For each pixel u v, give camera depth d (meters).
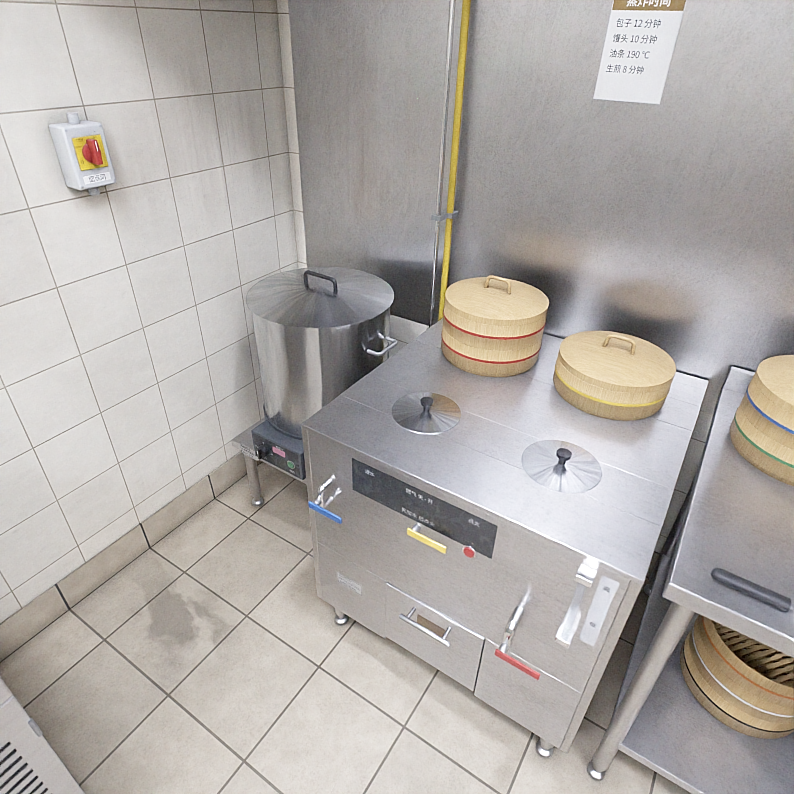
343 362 1.625
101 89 1.337
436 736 1.465
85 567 1.756
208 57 1.546
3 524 1.488
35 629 1.669
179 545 1.974
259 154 1.812
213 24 1.527
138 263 1.572
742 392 1.429
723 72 1.173
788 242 1.248
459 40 1.434
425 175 1.667
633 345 1.332
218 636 1.687
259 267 1.980
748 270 1.317
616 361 1.318
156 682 1.566
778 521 1.060
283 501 2.166
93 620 1.722
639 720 1.321
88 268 1.454
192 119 1.567
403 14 1.482
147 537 1.936
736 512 1.077
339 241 1.975
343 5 1.562
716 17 1.138
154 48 1.412
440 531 1.178
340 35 1.608
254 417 2.233
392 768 1.400
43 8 1.186
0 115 1.183
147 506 1.903
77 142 1.270
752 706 1.235
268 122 1.800
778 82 1.132
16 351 1.370
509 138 1.480
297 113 1.818
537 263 1.601
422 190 1.697
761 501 1.104
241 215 1.832
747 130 1.196
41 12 1.185
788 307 1.307
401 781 1.376
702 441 1.581
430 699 1.545
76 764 1.391
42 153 1.275
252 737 1.452
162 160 1.531
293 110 1.825
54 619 1.714
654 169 1.327
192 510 2.085
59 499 1.606
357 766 1.402
